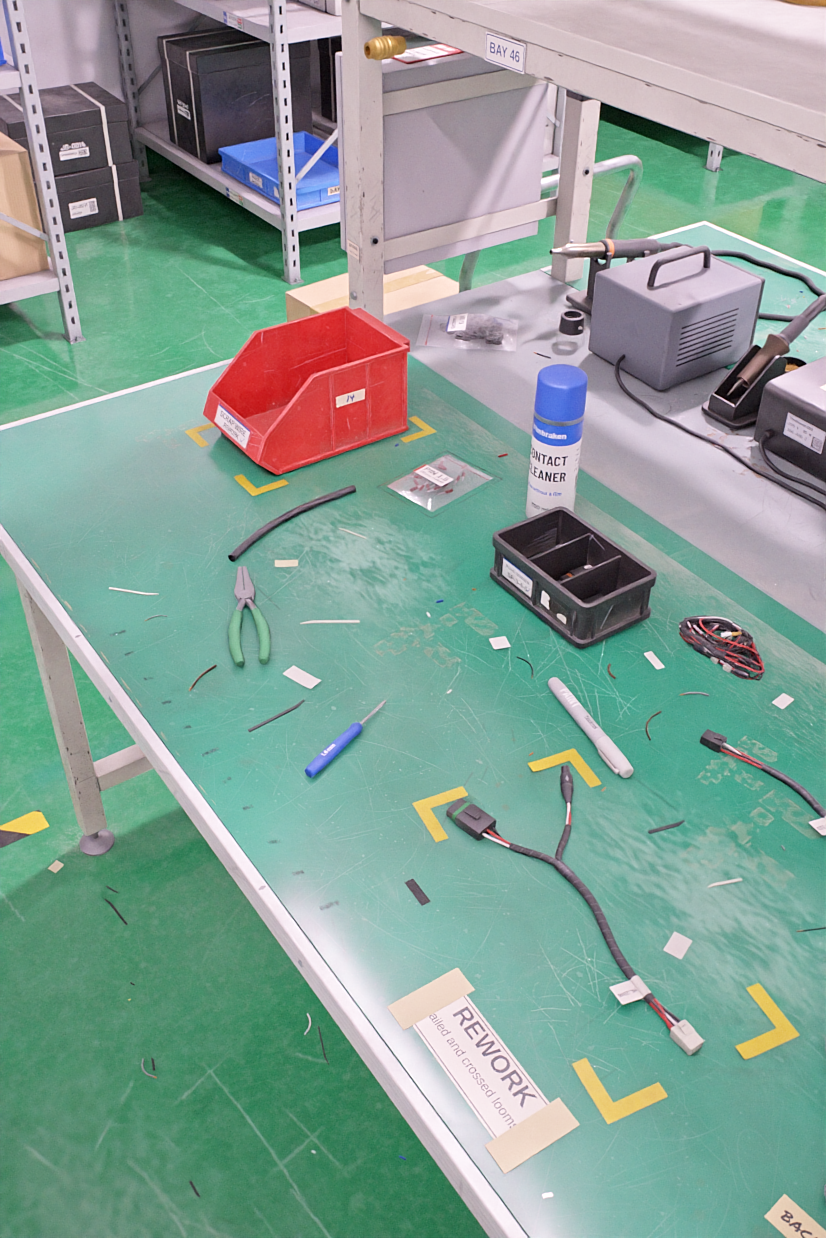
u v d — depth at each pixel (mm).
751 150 1086
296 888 1008
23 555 1376
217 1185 1611
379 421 1560
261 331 1549
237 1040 1778
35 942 1911
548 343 1804
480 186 1824
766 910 993
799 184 4645
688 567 1364
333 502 1464
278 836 1052
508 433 1595
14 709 2330
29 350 3518
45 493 1476
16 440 1574
